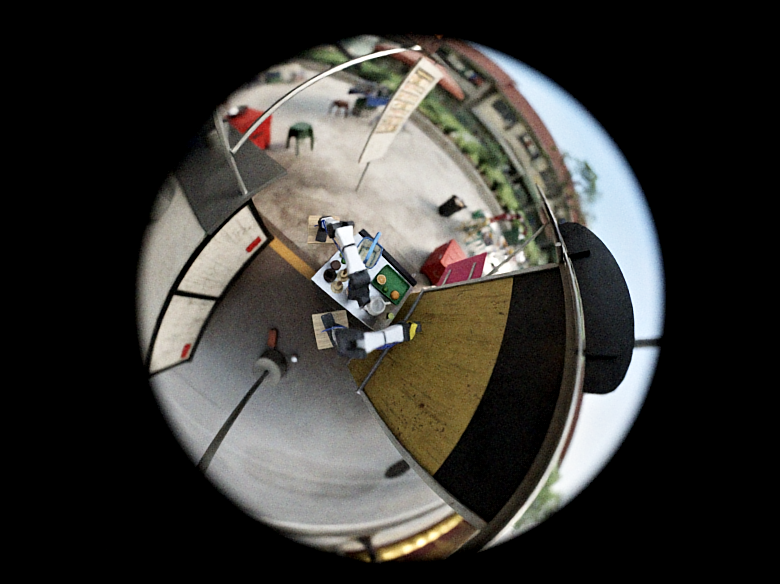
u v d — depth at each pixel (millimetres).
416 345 829
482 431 283
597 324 174
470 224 2735
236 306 984
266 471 611
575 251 312
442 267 1902
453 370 534
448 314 808
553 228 489
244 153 353
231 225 481
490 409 319
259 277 1158
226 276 681
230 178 345
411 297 1348
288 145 1145
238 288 1008
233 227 508
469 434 301
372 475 1434
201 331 532
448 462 262
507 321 488
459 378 487
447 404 439
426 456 318
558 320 311
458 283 914
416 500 1747
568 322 270
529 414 222
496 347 458
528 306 444
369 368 1013
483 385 397
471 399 391
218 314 838
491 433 260
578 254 303
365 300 574
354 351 418
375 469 1492
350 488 1161
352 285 518
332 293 816
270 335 1147
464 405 392
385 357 973
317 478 981
